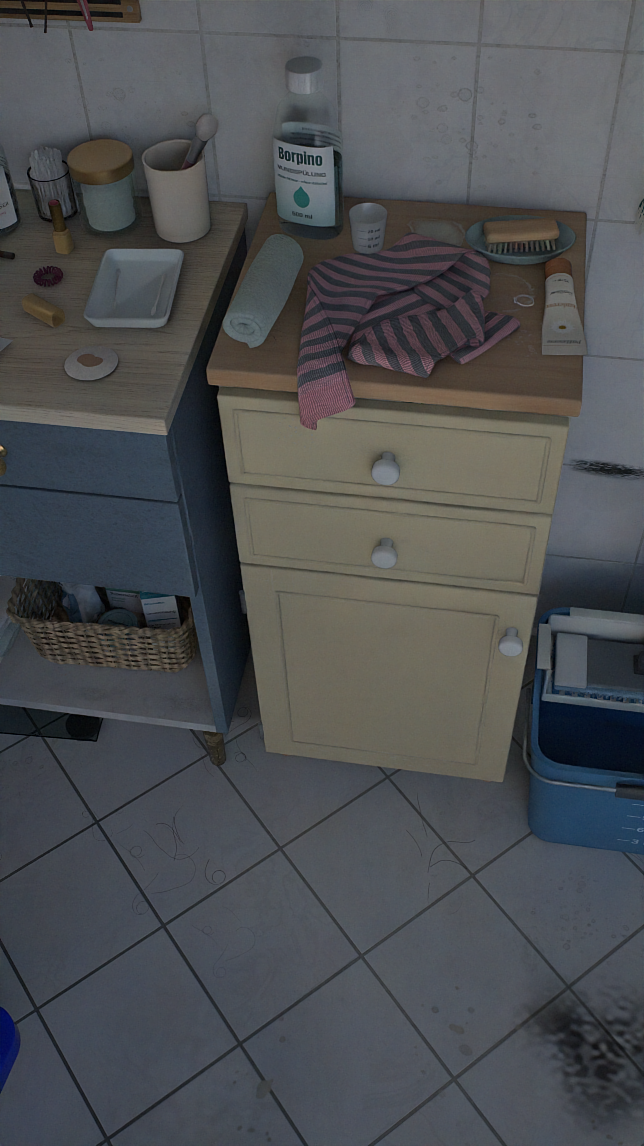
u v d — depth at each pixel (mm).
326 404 1115
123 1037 1508
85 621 1734
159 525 1268
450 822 1699
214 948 1584
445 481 1204
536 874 1640
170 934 1600
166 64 1254
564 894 1619
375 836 1688
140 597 1610
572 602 1852
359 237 1242
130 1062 1486
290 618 1438
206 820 1714
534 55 1178
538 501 1199
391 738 1620
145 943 1592
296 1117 1436
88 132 1336
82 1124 1438
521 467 1169
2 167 1288
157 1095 1458
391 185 1323
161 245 1318
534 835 1681
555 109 1219
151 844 1691
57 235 1296
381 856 1667
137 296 1248
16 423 1179
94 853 1684
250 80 1252
